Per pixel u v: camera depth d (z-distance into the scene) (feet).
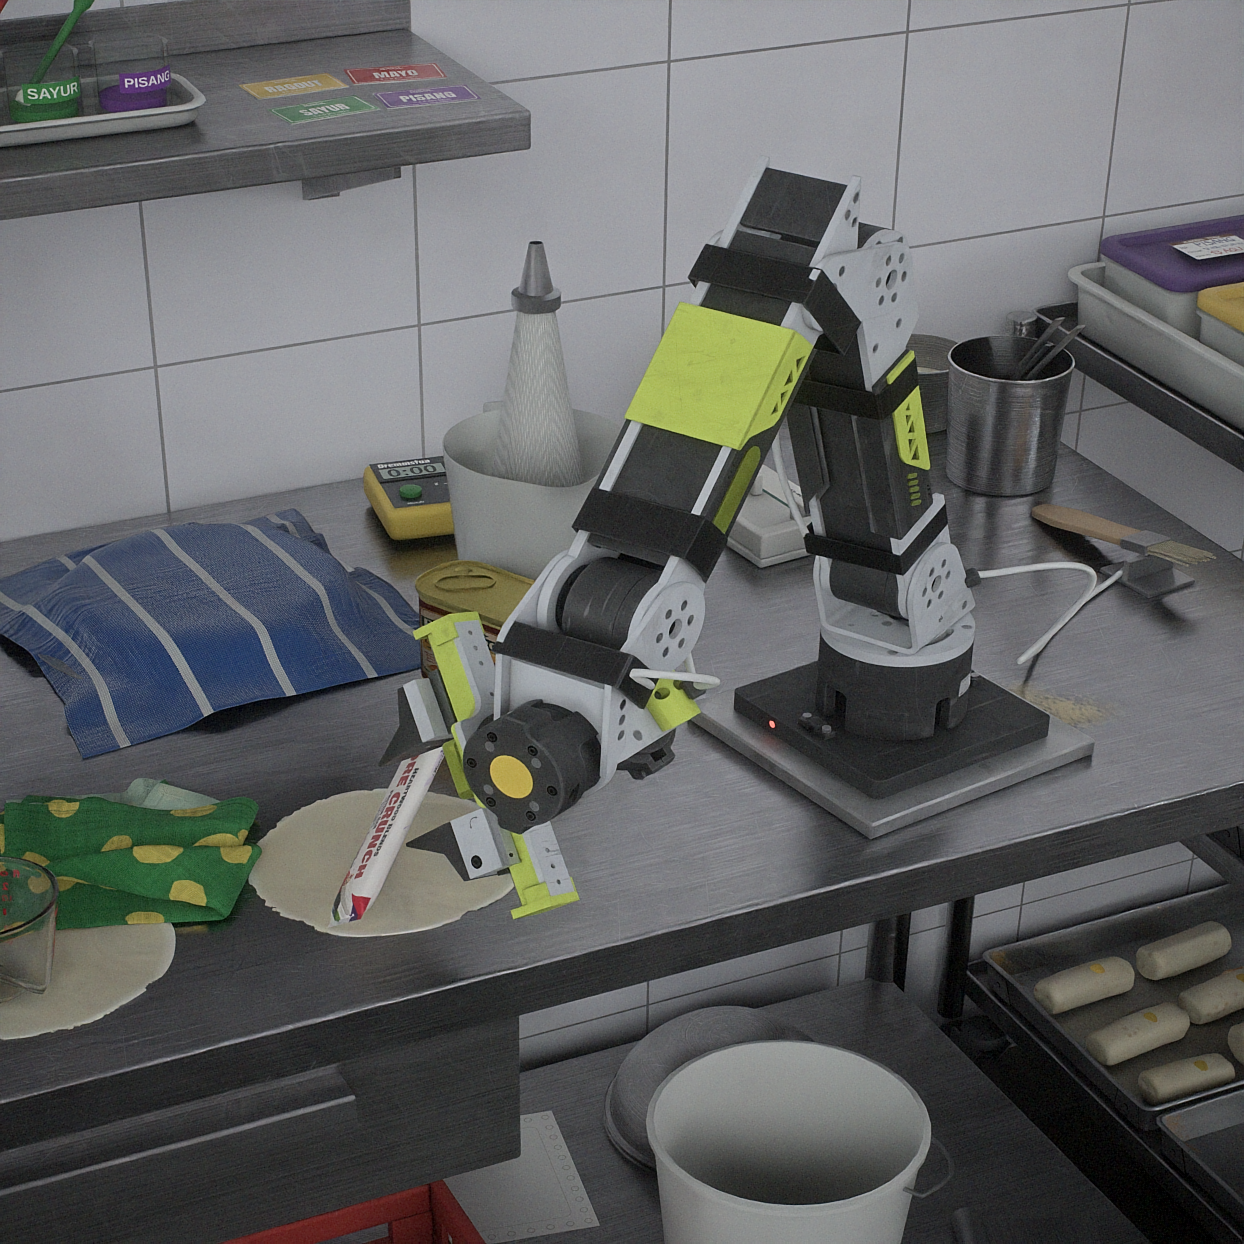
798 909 5.254
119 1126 4.877
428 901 5.196
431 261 6.655
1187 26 7.274
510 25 6.416
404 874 5.276
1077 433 7.867
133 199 5.486
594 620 4.547
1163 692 5.947
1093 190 7.427
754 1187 7.326
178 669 5.838
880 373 4.932
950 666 5.525
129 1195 4.974
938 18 6.921
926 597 5.400
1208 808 5.623
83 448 6.512
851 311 4.717
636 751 4.640
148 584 6.074
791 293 4.580
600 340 6.989
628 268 6.911
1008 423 6.671
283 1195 5.142
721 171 6.880
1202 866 9.131
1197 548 6.564
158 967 4.996
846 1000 8.293
